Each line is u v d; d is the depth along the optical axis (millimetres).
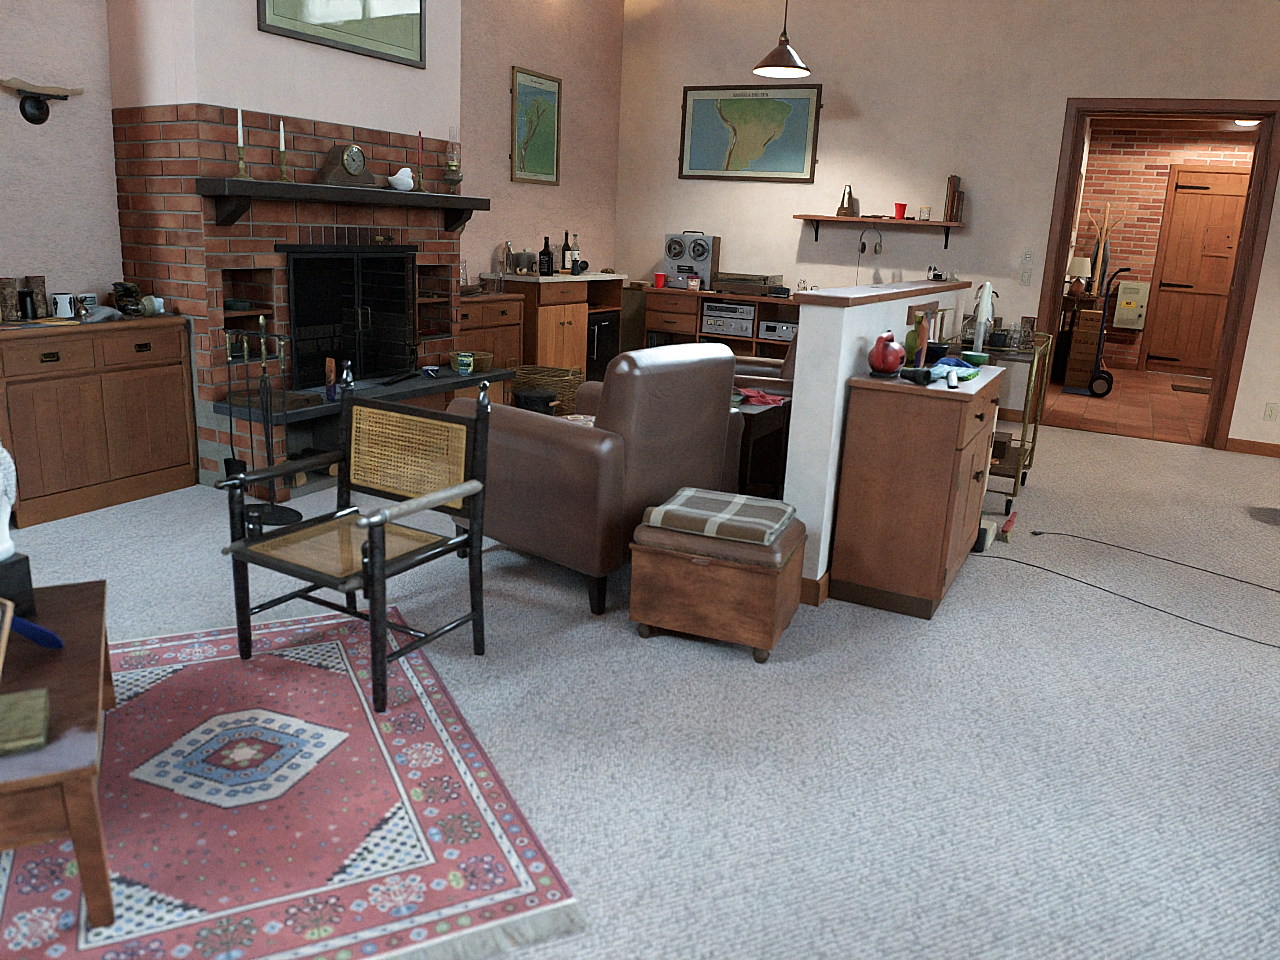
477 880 1723
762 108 7105
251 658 2541
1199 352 9937
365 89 4454
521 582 3213
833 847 1879
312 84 4167
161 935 1531
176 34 3649
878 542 3082
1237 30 5569
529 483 3044
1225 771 2208
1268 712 2511
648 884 1745
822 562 3142
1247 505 4712
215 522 3661
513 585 3183
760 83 7080
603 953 1567
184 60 3657
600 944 1587
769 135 7125
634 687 2513
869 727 2360
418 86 4769
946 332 4564
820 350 2952
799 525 2811
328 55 4218
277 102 4017
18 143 3613
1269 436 5960
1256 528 4302
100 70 3855
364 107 4469
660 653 2725
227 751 2090
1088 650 2875
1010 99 6280
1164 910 1718
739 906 1697
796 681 2591
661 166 7615
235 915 1591
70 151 3806
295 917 1597
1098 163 10006
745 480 3595
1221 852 1895
